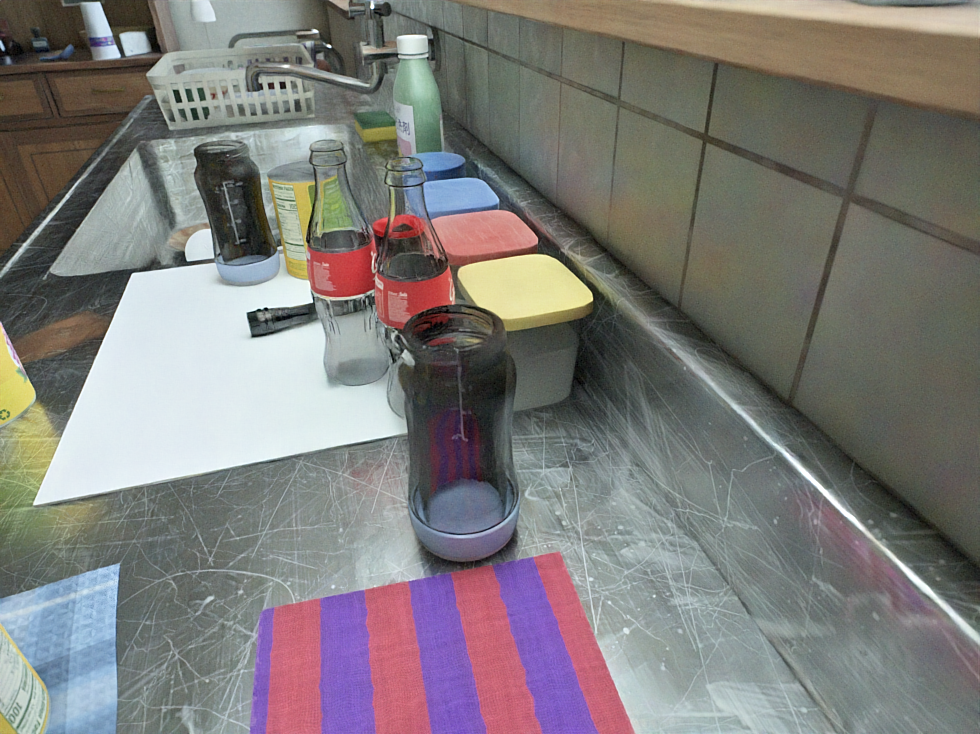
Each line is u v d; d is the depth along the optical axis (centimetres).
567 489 39.4
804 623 27.9
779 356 30.4
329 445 43.2
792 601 28.4
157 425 45.6
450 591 33.2
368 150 109.8
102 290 65.4
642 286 41.5
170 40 244.5
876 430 25.5
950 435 22.4
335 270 43.5
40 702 27.7
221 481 40.9
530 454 42.3
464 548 33.7
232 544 36.4
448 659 30.0
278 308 55.8
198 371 51.4
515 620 31.6
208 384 49.8
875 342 24.8
